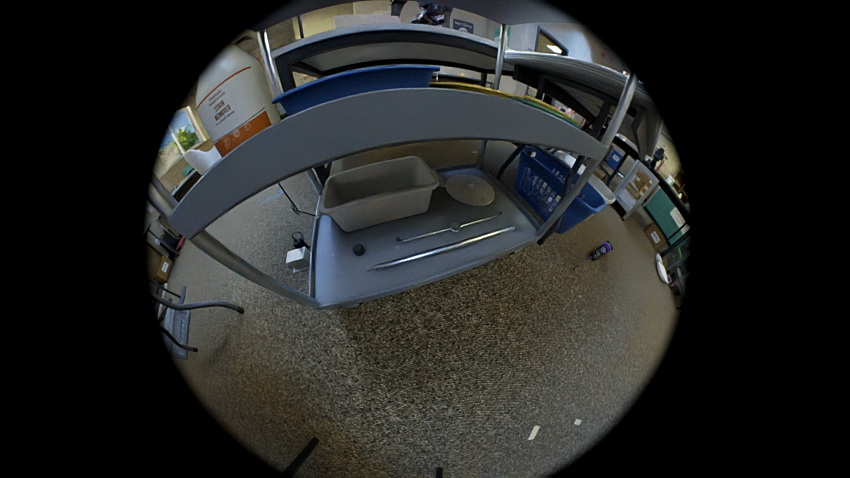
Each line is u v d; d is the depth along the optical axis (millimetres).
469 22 825
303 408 233
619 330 276
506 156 1151
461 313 461
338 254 423
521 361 343
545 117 90
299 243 515
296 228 684
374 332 428
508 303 468
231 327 337
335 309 465
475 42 254
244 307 413
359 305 458
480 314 455
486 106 81
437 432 228
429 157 1059
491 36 976
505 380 314
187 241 669
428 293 505
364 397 299
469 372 347
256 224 725
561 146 125
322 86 75
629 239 602
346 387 313
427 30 208
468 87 112
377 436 214
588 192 536
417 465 141
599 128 181
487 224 481
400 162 503
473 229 469
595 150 139
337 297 349
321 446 147
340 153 85
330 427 210
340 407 266
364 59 504
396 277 384
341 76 72
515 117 90
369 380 335
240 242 637
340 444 172
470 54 424
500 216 503
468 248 430
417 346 404
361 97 60
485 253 419
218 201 57
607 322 328
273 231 679
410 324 445
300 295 260
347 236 460
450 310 469
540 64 191
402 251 427
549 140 115
